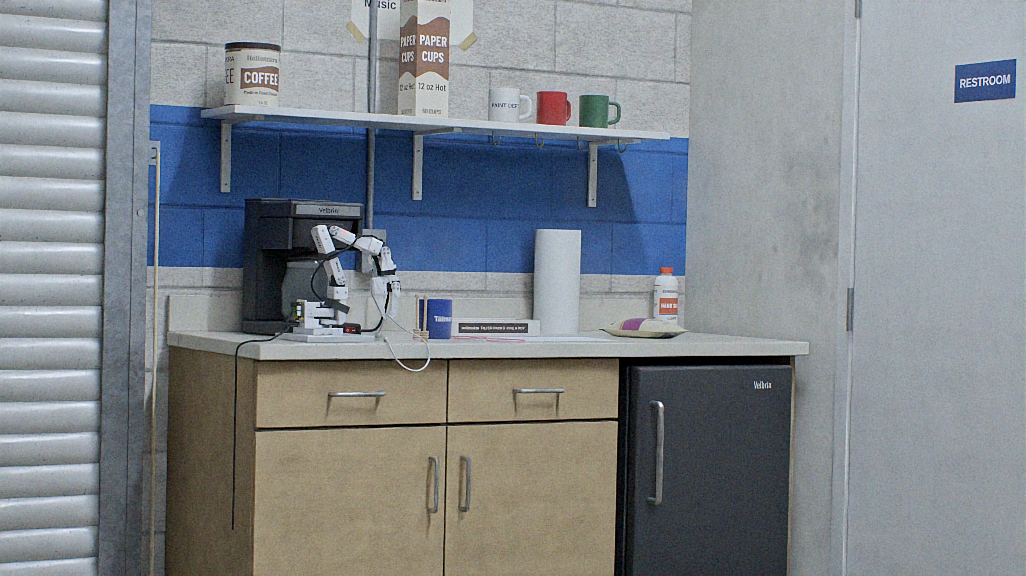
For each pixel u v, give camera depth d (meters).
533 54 5.066
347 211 4.415
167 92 4.548
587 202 5.162
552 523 4.449
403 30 4.727
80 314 4.399
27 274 4.344
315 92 4.745
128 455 4.437
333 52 4.767
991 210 4.270
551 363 4.435
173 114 4.558
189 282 4.590
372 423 4.202
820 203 4.809
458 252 4.966
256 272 4.482
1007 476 4.217
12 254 4.313
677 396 4.575
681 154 5.321
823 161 4.800
